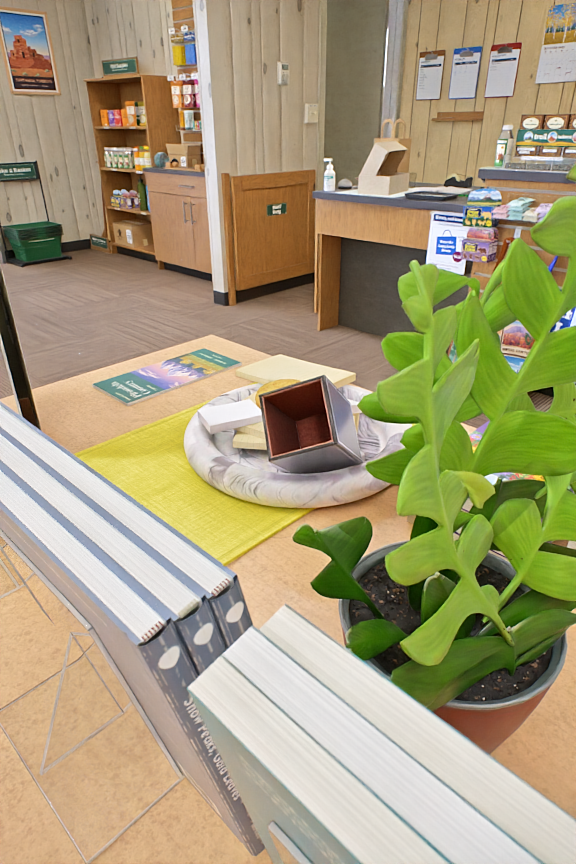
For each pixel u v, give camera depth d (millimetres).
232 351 1092
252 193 3935
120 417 852
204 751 261
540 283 285
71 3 5227
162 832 356
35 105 5286
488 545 311
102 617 235
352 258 3507
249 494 629
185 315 3986
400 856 139
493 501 408
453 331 244
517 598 379
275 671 185
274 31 3711
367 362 3187
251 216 3995
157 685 229
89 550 251
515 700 330
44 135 5421
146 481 692
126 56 5143
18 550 331
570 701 433
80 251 5967
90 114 5653
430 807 149
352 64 4874
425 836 144
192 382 961
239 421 715
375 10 4571
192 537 598
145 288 4636
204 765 268
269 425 595
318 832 156
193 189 4466
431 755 161
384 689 178
